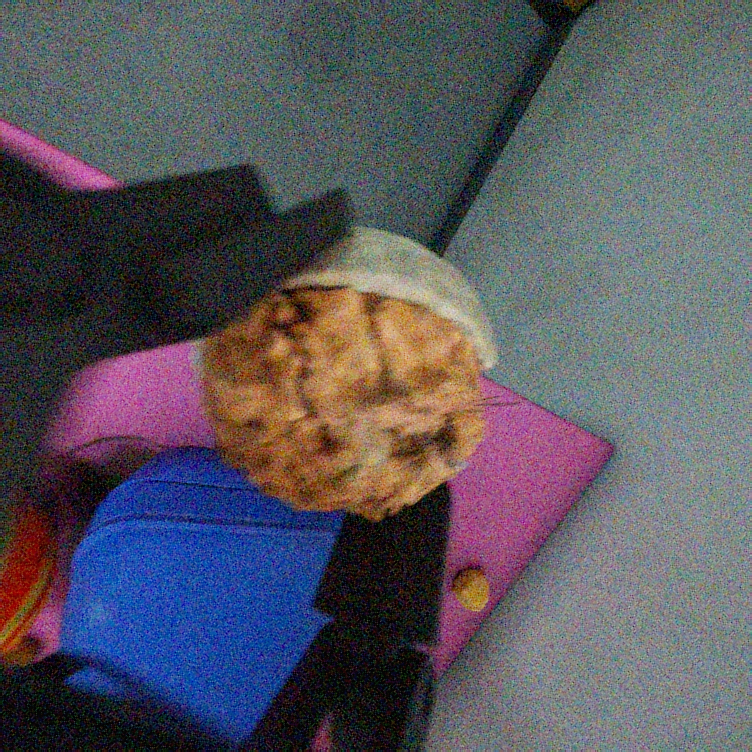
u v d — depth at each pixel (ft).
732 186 1.054
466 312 0.215
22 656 0.687
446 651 1.164
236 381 0.190
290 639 0.579
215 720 0.603
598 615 0.903
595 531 0.991
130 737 0.167
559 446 0.946
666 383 0.989
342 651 0.228
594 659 0.872
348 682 0.222
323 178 2.669
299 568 0.527
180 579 0.476
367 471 0.195
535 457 0.936
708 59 1.325
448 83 2.665
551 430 0.915
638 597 0.847
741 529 0.744
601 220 1.463
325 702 0.226
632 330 1.143
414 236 3.019
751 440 0.787
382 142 2.689
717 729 0.663
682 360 0.977
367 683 0.216
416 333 0.189
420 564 0.250
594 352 1.233
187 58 2.217
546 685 0.940
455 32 2.558
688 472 0.862
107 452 0.624
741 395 0.835
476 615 1.135
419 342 0.190
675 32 1.541
